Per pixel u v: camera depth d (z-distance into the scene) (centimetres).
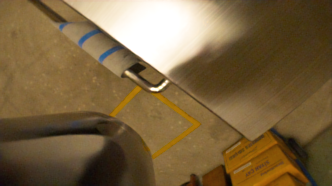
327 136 107.2
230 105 20.0
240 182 88.3
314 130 114.2
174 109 119.3
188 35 17.9
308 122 112.7
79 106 126.9
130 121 126.1
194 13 17.1
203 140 125.3
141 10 17.5
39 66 119.7
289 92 18.7
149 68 111.9
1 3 105.2
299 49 17.0
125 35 18.6
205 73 19.1
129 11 17.7
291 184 67.5
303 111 110.4
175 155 132.4
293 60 17.5
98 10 17.9
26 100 131.8
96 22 18.4
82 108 127.2
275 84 18.6
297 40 16.7
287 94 18.8
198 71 19.1
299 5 15.5
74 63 115.9
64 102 127.4
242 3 16.2
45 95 127.5
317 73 17.6
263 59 17.9
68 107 128.4
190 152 130.1
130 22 18.0
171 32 18.0
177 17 17.4
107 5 17.6
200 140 125.6
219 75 19.0
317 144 109.8
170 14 17.4
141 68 38.6
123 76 29.3
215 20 17.1
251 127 20.6
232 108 20.1
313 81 17.9
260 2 16.0
